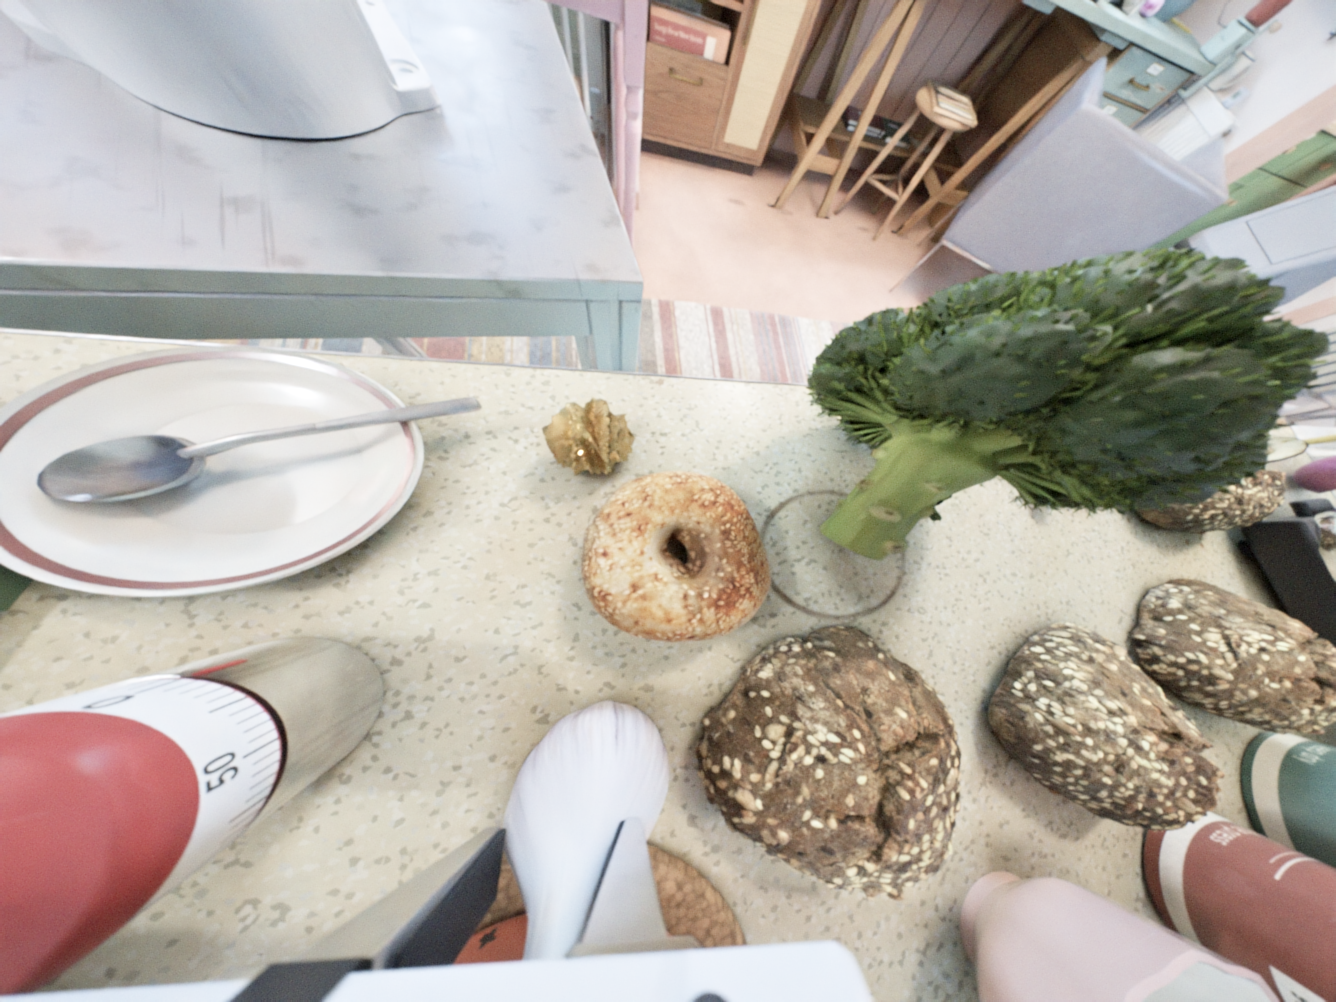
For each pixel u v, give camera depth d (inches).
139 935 3.37
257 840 3.73
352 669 3.98
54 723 2.25
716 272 55.09
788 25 44.79
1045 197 44.25
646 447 6.13
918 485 4.69
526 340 43.60
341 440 4.83
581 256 7.40
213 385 4.55
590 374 6.28
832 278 61.46
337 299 6.66
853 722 4.28
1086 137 38.71
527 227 7.28
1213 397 2.37
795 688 4.70
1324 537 8.29
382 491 4.60
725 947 4.23
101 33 5.28
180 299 6.07
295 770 3.09
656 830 4.59
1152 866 6.00
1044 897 4.62
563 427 4.82
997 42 53.58
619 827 3.05
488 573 4.98
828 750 4.13
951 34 54.00
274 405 4.76
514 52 8.72
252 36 5.48
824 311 58.52
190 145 6.06
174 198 5.74
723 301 53.68
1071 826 6.01
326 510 4.55
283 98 6.10
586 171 8.15
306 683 3.46
